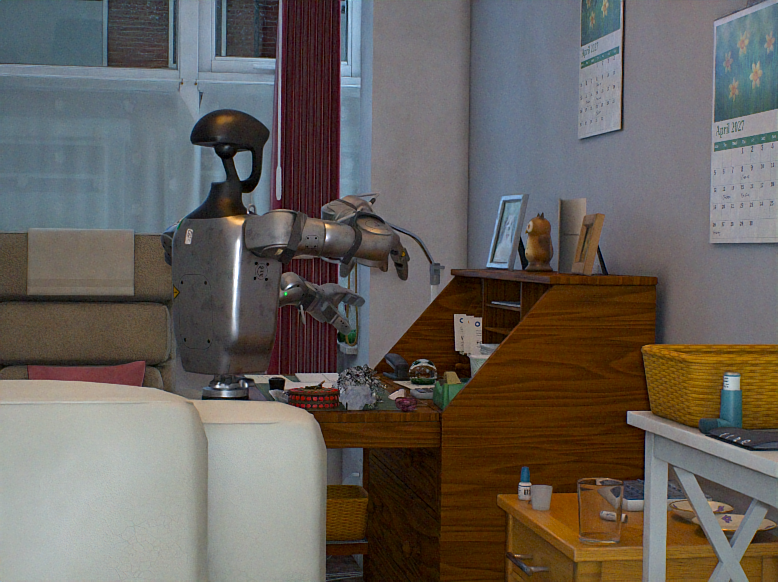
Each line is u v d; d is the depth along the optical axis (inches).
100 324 163.01
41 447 60.42
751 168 93.59
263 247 93.12
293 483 65.35
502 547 107.92
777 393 74.11
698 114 103.47
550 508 96.68
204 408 66.18
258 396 117.73
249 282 94.33
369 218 98.25
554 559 89.84
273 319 96.22
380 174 176.01
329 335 194.68
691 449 75.16
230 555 64.73
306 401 108.22
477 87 173.24
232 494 64.68
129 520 60.62
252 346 95.39
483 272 128.83
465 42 177.40
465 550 107.38
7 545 59.02
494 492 107.64
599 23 125.47
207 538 63.79
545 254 124.71
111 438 61.11
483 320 132.04
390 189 176.31
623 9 120.00
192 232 96.35
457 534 107.22
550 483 108.44
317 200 191.79
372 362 176.71
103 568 59.89
